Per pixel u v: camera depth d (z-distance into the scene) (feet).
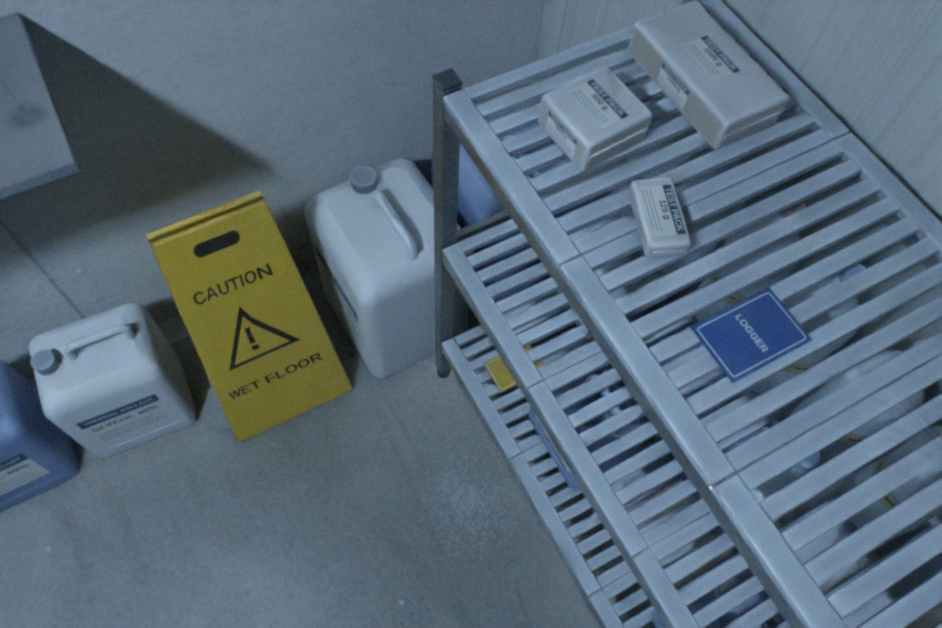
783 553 2.375
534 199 2.995
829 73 3.386
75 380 4.777
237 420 5.403
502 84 3.284
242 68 4.361
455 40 5.014
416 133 5.585
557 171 3.067
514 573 5.224
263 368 5.175
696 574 5.260
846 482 3.627
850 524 3.613
